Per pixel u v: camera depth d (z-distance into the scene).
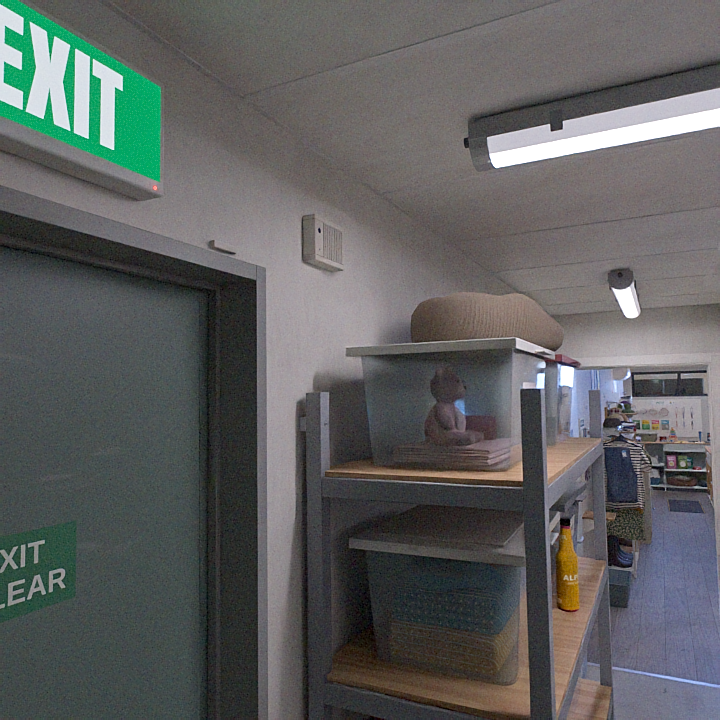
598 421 1.980
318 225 1.270
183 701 1.049
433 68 1.007
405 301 1.776
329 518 1.214
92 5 0.811
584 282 2.980
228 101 1.066
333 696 1.155
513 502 1.019
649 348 3.908
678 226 1.994
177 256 0.932
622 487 5.474
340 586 1.352
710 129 1.258
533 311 1.407
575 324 4.124
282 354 1.184
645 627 4.679
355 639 1.349
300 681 1.191
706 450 9.806
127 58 0.862
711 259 2.502
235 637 1.094
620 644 4.371
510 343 1.110
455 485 1.068
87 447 0.896
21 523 0.800
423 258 1.931
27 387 0.815
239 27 0.888
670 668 3.980
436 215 1.831
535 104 1.138
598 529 1.963
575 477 1.350
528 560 1.003
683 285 3.107
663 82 1.026
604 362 4.014
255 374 1.105
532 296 3.384
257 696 1.066
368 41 0.928
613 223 1.947
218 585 1.110
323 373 1.325
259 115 1.149
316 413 1.205
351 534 1.409
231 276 1.073
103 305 0.933
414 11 0.857
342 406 1.397
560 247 2.257
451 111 1.161
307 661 1.216
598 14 0.870
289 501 1.183
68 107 0.718
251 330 1.114
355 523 1.430
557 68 1.013
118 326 0.958
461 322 1.406
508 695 1.088
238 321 1.129
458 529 1.280
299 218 1.263
